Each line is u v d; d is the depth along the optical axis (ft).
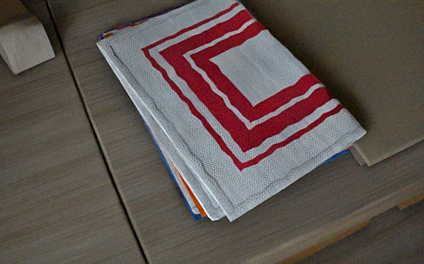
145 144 1.583
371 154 1.548
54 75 1.748
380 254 3.692
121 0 1.975
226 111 1.573
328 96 1.592
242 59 1.699
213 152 1.487
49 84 1.724
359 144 1.570
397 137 1.586
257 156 1.479
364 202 1.468
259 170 1.453
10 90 1.709
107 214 1.443
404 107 1.656
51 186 1.494
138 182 1.505
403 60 1.781
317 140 1.513
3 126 1.620
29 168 1.529
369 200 1.471
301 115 1.565
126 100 1.683
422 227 3.814
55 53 1.809
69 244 1.387
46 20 1.913
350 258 3.678
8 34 1.751
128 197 1.476
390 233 3.791
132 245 1.389
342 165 1.542
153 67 1.677
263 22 1.882
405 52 1.805
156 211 1.451
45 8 1.954
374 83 1.716
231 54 1.712
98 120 1.636
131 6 1.954
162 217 1.440
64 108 1.664
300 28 1.867
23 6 1.922
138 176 1.517
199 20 1.808
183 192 1.450
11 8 1.915
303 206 1.462
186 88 1.625
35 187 1.491
